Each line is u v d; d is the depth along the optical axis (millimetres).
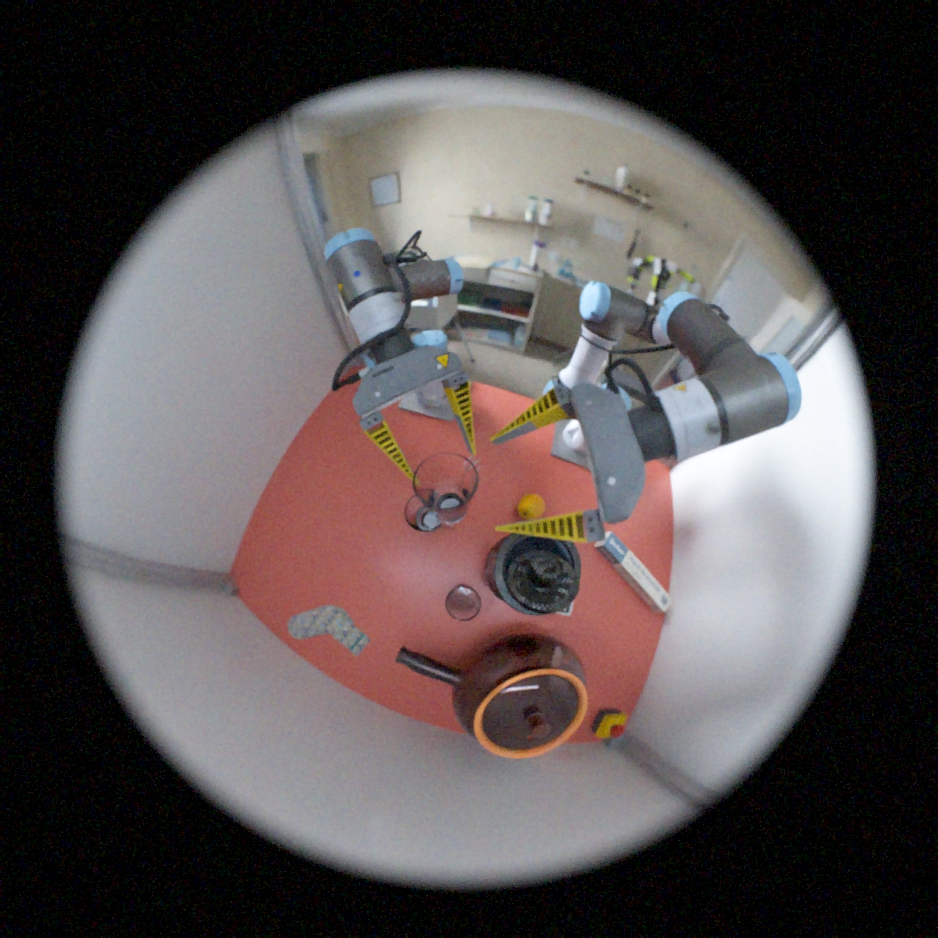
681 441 109
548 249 1122
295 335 440
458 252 1365
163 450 176
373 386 206
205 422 276
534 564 304
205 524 318
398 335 193
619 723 236
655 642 363
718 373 81
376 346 193
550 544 386
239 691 130
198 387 228
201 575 280
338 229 963
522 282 1243
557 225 892
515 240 1136
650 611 404
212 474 328
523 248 1186
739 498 269
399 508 519
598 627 402
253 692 152
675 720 148
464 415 279
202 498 304
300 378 534
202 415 262
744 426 71
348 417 632
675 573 426
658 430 123
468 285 1671
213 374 255
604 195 493
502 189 716
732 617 182
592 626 404
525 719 202
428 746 227
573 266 1180
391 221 1092
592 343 299
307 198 154
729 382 72
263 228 145
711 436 92
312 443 592
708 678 152
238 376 326
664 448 125
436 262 216
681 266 655
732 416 75
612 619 407
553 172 465
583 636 395
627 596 429
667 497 544
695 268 582
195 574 261
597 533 152
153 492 159
